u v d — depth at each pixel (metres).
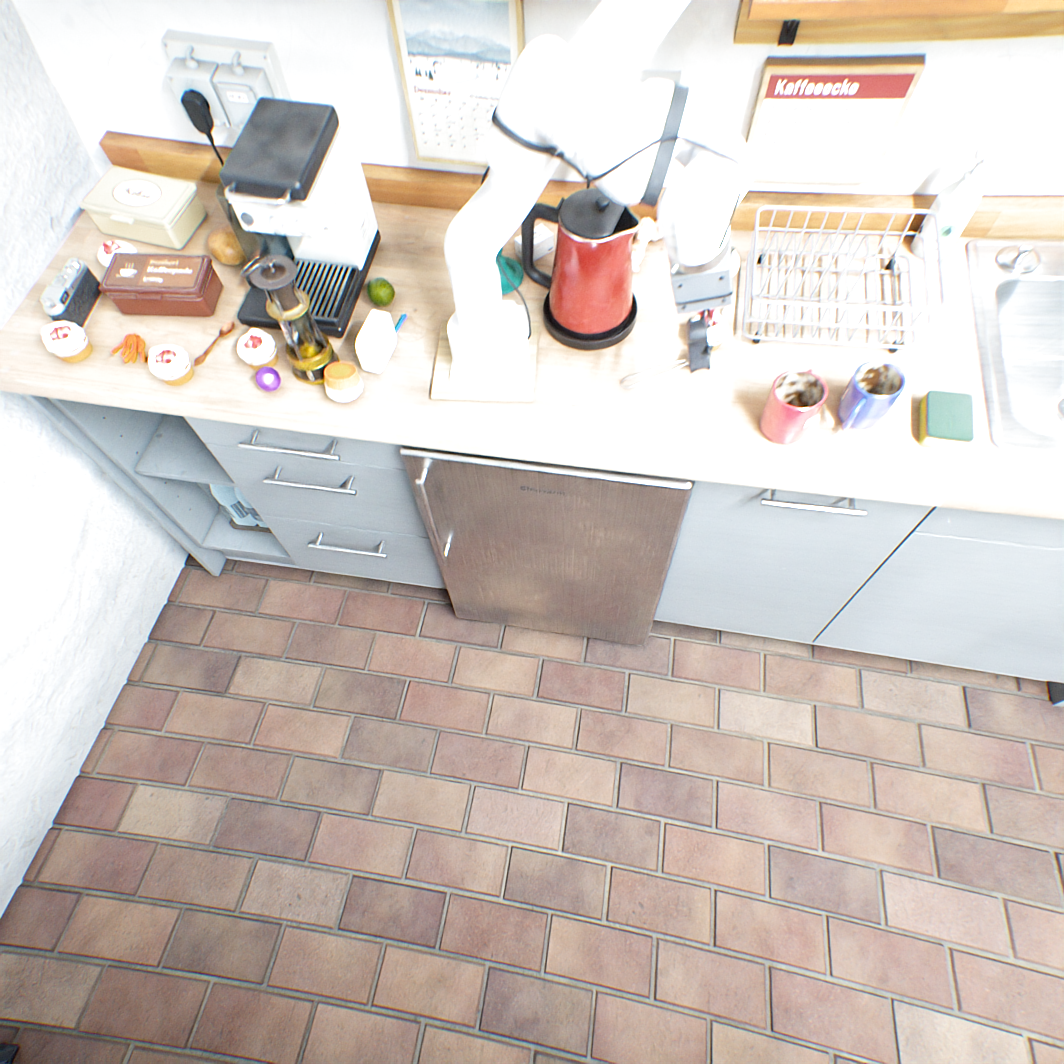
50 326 1.324
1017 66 1.201
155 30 1.391
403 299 1.400
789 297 1.325
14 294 1.525
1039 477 1.135
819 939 1.635
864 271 1.345
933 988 1.592
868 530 1.325
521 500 1.371
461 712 1.911
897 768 1.801
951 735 1.836
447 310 1.381
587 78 0.799
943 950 1.623
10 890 1.755
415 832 1.778
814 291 1.307
